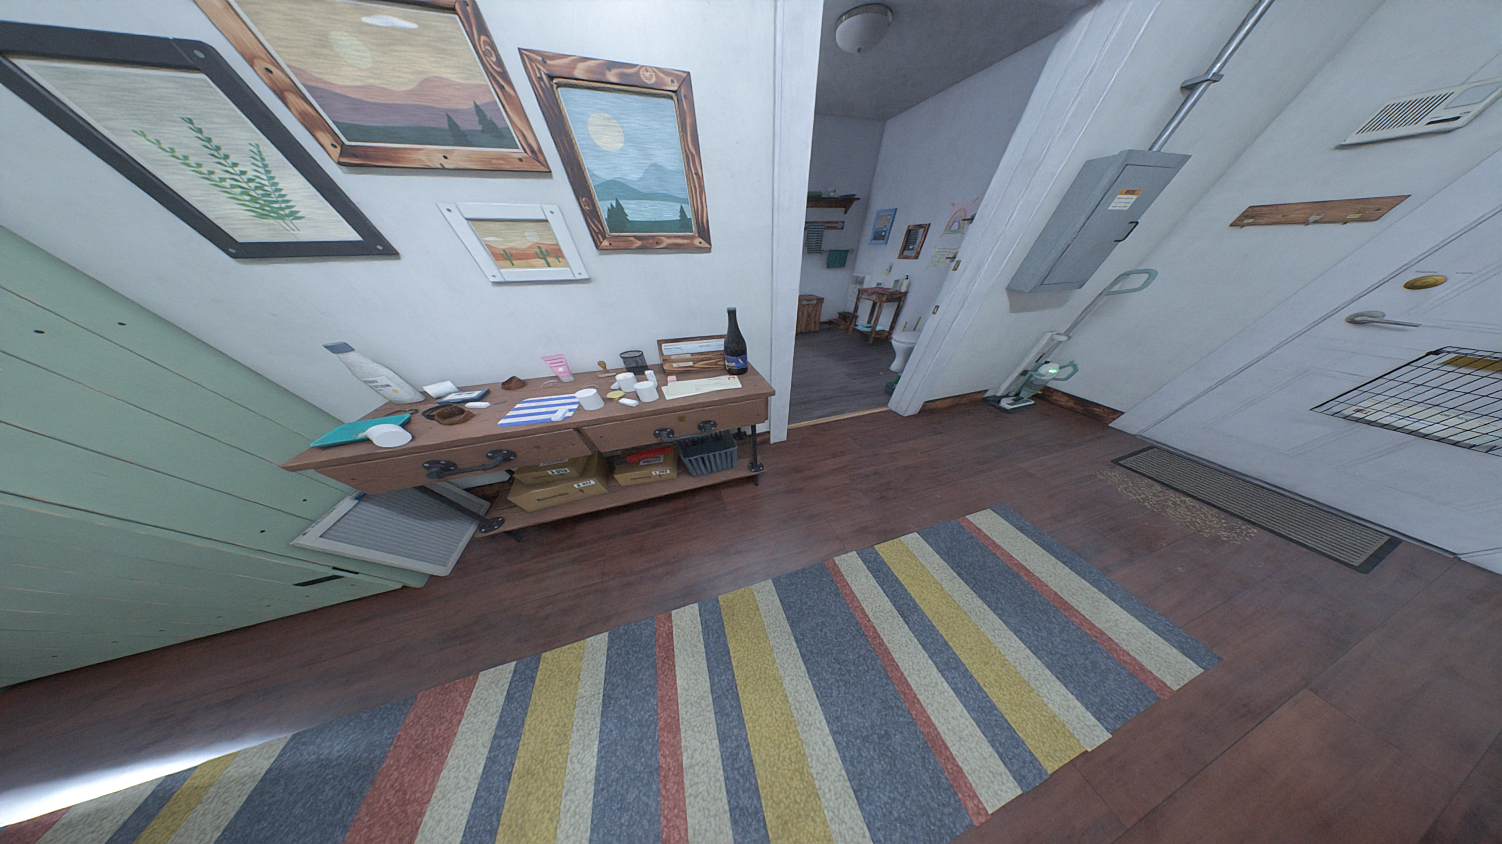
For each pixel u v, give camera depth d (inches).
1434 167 36.49
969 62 72.56
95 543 21.57
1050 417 75.41
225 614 31.46
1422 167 37.04
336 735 27.90
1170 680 30.17
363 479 27.07
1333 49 39.09
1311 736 26.68
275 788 25.19
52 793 25.24
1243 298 50.82
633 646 33.67
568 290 33.42
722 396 33.70
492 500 54.01
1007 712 28.36
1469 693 28.96
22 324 20.03
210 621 31.58
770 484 56.22
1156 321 60.52
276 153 21.27
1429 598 36.51
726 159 29.10
